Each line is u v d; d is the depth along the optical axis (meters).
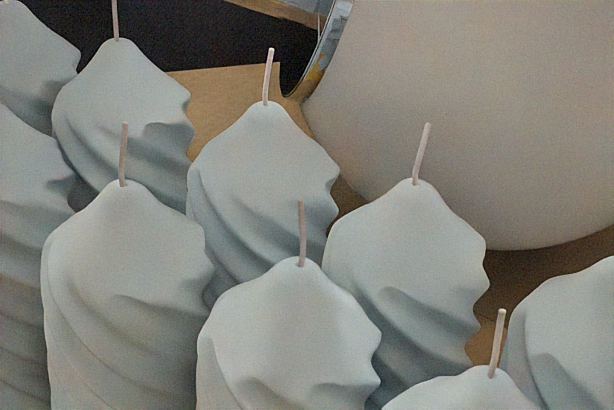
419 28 0.529
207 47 0.901
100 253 0.424
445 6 0.523
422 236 0.438
